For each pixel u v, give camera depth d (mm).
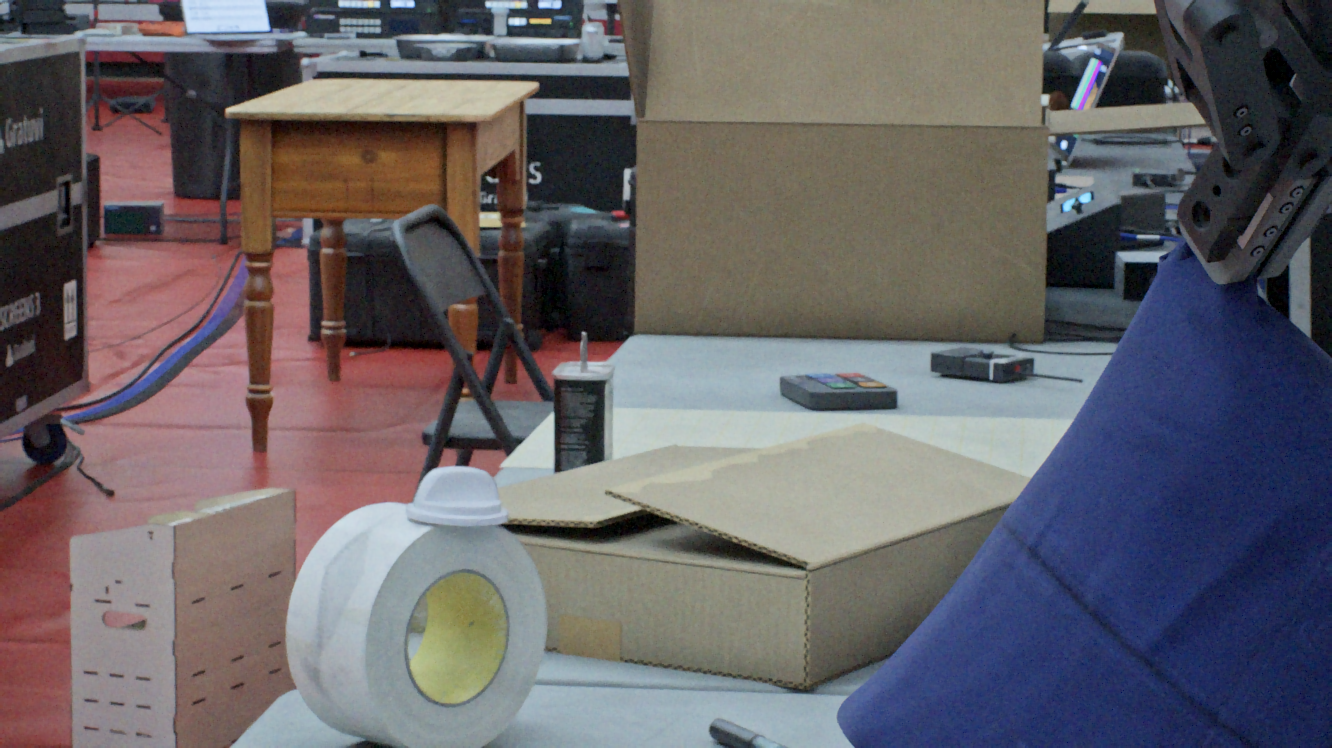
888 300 3980
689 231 3996
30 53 7172
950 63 3977
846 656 2253
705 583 2244
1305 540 755
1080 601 779
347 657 1980
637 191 3997
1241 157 731
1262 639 754
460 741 2027
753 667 2232
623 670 2262
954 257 3965
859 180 3966
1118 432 787
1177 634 762
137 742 4984
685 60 4011
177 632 4944
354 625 1976
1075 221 4541
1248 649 755
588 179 10820
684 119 3981
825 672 2230
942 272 3969
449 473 2009
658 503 2278
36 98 7232
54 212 7398
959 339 3976
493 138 8149
